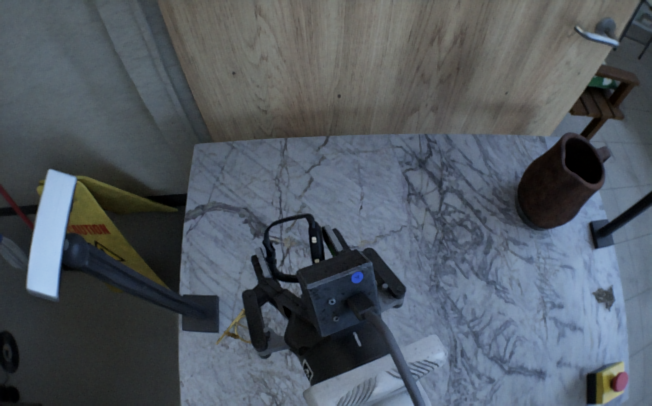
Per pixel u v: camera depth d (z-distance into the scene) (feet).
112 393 3.386
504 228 1.924
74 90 2.395
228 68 1.897
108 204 3.714
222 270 1.811
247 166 2.087
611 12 1.477
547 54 1.923
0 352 3.296
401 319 1.708
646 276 4.036
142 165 3.623
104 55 2.156
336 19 1.678
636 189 4.790
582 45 1.806
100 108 2.679
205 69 1.871
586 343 1.577
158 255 4.275
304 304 0.934
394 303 0.981
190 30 1.596
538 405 1.440
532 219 1.823
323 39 1.797
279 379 1.568
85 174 3.631
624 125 5.481
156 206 4.063
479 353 1.612
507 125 2.694
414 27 1.756
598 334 1.593
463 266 1.828
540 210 1.707
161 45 1.821
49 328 3.670
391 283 0.988
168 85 2.091
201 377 1.551
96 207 2.732
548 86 2.233
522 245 1.875
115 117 2.832
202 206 1.971
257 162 2.099
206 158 2.111
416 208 1.978
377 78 2.120
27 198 3.980
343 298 0.683
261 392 1.534
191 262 1.825
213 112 2.224
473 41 1.853
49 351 3.509
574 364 1.527
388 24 1.731
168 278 4.146
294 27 1.698
